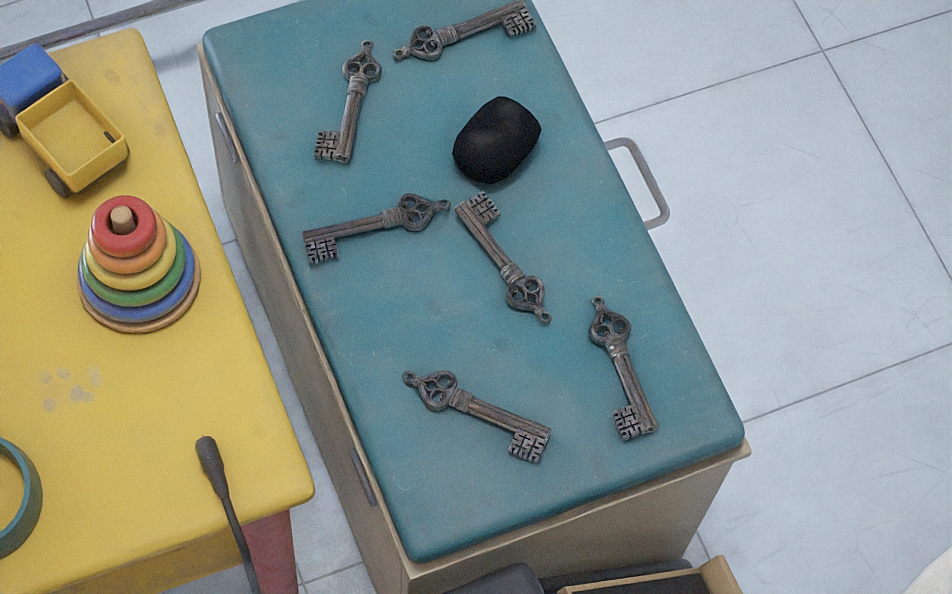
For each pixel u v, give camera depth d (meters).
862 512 2.092
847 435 2.133
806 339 2.185
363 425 1.646
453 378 1.653
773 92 2.335
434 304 1.697
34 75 1.657
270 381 1.617
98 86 1.738
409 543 1.601
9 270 1.649
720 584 1.869
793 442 2.126
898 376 2.169
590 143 1.780
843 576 2.057
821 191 2.274
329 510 2.065
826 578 2.055
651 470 1.642
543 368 1.674
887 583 2.056
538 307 1.687
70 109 1.690
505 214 1.742
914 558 2.070
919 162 2.300
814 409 2.145
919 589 0.566
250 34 1.818
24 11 2.339
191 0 2.176
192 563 1.861
